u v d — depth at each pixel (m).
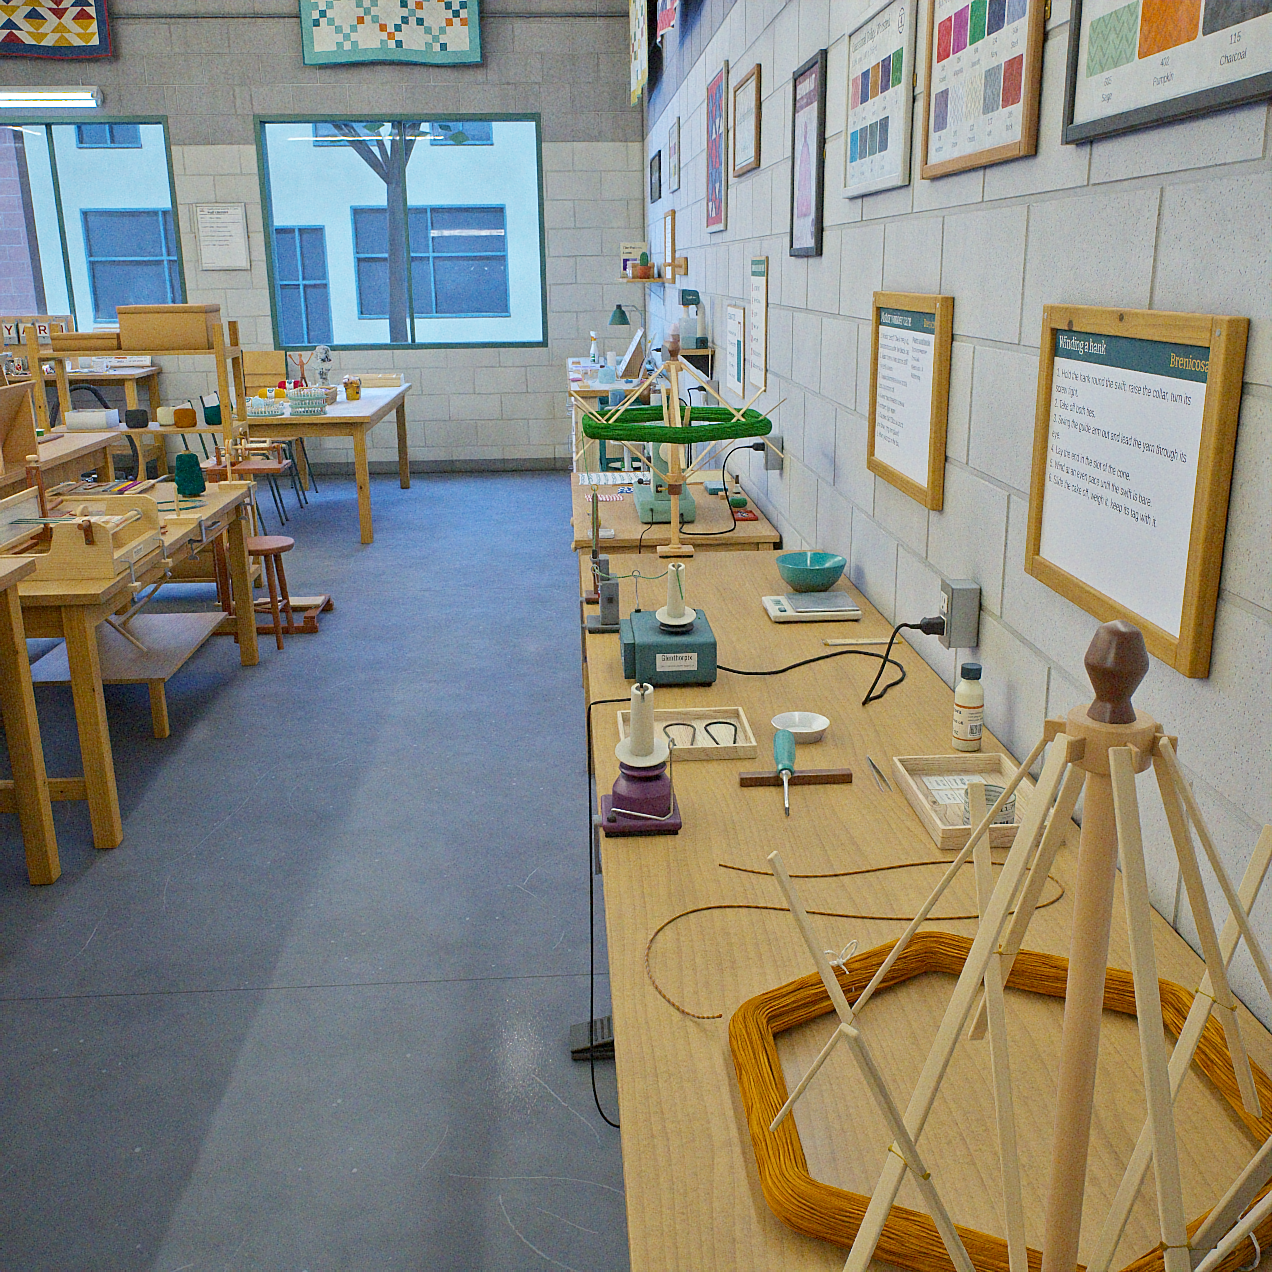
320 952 2.991
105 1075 2.542
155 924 3.130
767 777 1.777
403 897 3.247
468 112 9.315
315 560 7.046
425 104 9.280
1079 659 1.630
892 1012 1.239
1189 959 1.326
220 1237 2.111
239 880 3.350
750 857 1.567
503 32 9.179
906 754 1.889
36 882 3.338
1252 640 1.215
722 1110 1.099
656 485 3.969
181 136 9.240
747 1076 1.094
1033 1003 1.251
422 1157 2.295
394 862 3.440
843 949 1.354
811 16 3.195
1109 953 1.339
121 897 3.267
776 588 2.870
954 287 2.102
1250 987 1.238
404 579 6.586
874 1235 0.630
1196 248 1.300
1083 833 0.656
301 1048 2.622
